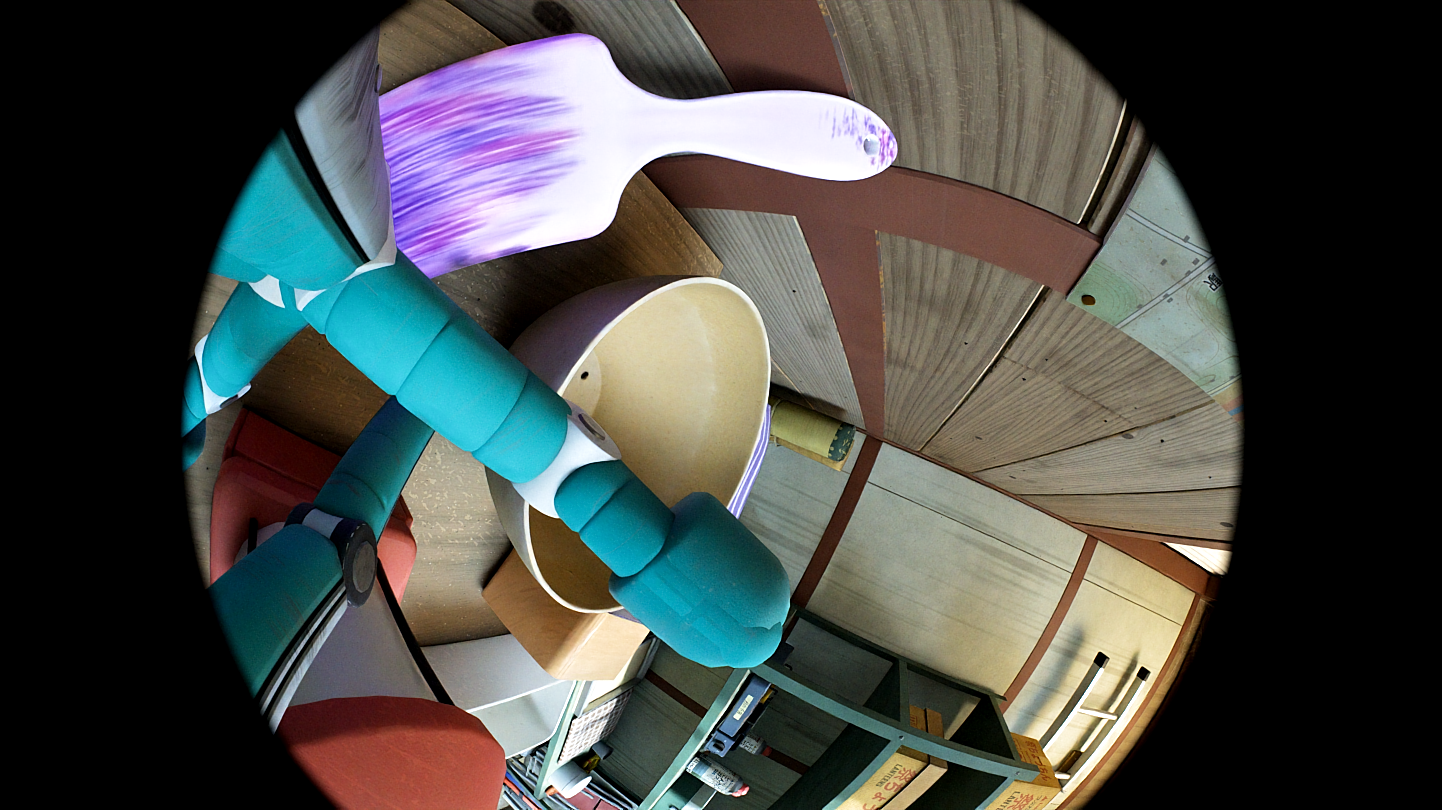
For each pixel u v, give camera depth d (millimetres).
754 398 252
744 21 81
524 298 196
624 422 281
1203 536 176
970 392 393
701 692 1250
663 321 230
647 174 231
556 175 99
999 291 185
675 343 247
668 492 272
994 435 480
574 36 63
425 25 52
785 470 1258
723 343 234
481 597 239
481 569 233
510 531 125
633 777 1305
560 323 127
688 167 208
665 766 1249
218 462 54
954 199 134
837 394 781
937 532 1005
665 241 273
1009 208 115
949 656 901
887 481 1103
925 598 982
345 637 54
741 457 266
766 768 1070
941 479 1025
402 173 74
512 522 119
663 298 202
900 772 549
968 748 491
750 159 112
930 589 981
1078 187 76
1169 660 371
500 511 129
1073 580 742
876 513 1103
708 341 237
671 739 1264
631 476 52
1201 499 142
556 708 270
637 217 239
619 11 84
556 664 193
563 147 92
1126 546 616
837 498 1166
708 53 107
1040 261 132
